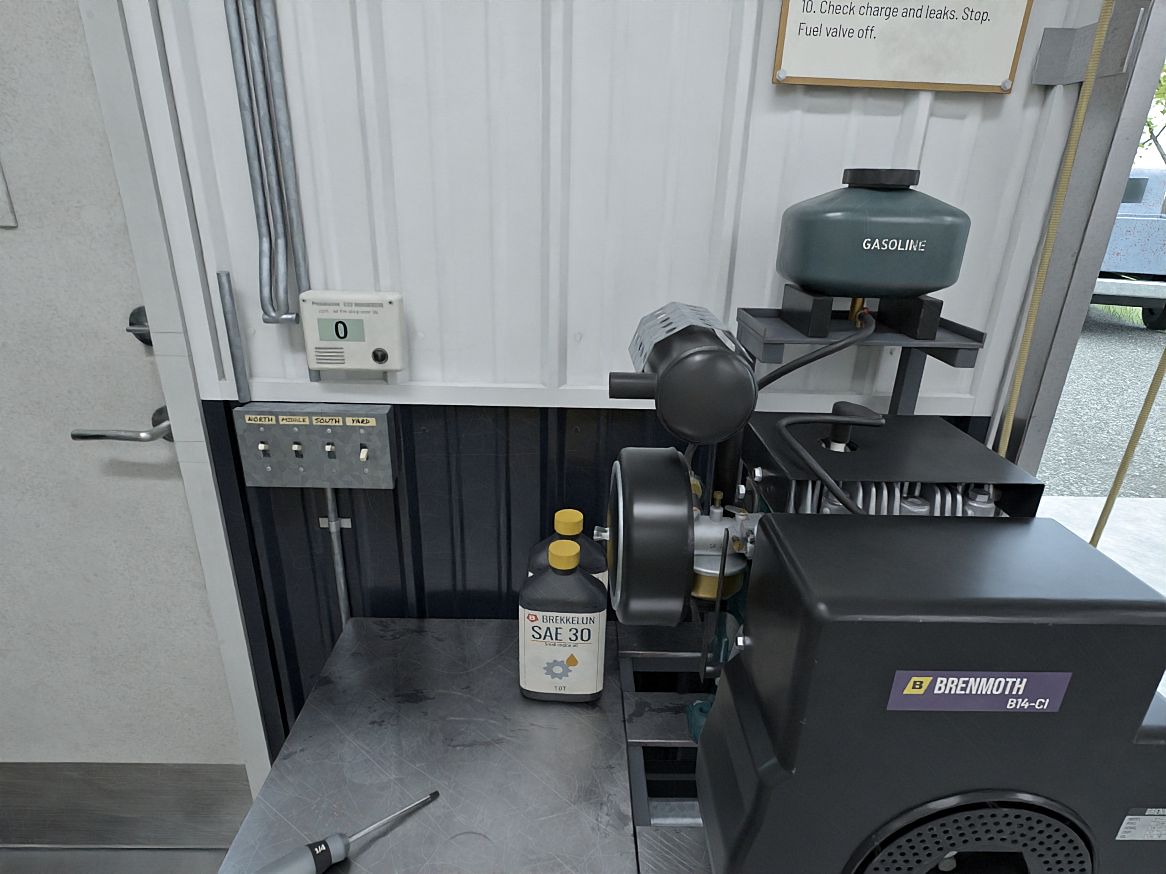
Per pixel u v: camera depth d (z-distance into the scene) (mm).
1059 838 481
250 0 750
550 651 841
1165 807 479
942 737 451
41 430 1041
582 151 827
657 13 773
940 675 430
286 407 901
